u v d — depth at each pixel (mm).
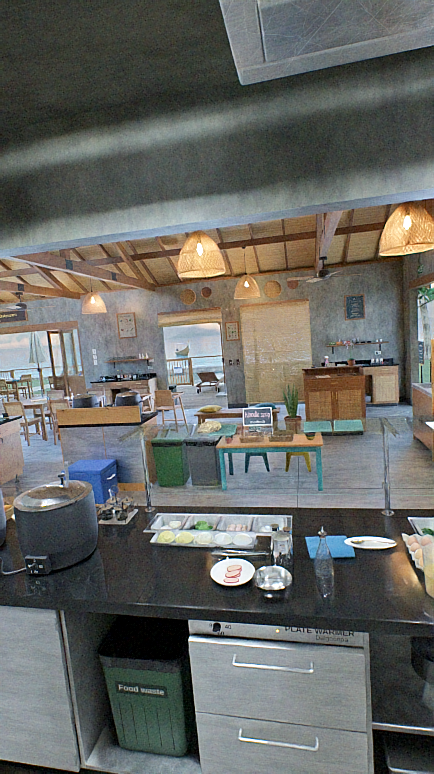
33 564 1648
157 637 1944
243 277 8159
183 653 1593
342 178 1686
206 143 1776
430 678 1506
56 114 1857
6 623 1593
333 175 1691
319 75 1648
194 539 1858
